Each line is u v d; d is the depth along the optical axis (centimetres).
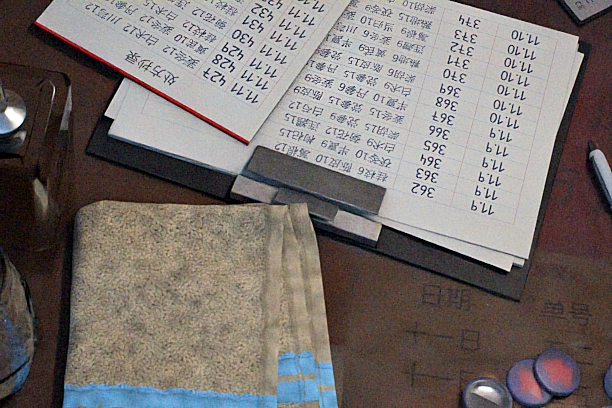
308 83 102.2
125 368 90.0
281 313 93.2
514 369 94.1
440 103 102.6
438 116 102.1
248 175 98.3
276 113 100.8
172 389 89.6
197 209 94.9
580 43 106.8
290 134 100.1
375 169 99.5
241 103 100.4
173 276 93.2
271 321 92.5
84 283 92.2
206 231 94.6
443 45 104.9
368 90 102.5
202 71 101.3
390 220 97.9
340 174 98.8
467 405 92.3
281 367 91.5
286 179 97.2
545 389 93.4
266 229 94.4
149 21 102.8
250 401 89.8
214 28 103.1
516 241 97.9
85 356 90.1
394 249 97.3
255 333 92.0
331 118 101.1
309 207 95.7
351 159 99.7
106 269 92.8
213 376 90.3
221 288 93.2
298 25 104.0
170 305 92.2
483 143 101.4
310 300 94.3
